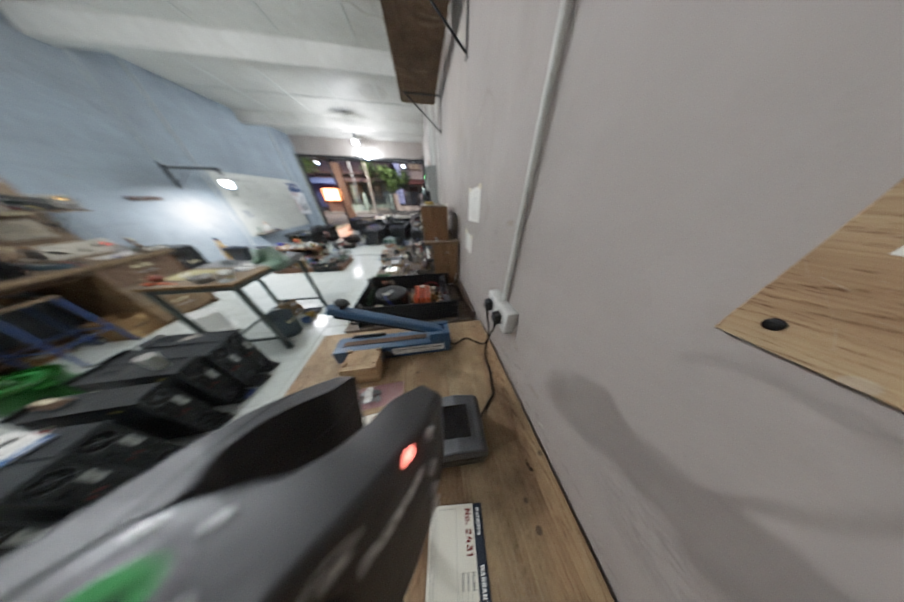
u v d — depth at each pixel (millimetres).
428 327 683
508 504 382
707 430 175
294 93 3225
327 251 4359
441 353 747
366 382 627
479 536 344
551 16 303
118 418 937
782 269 129
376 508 55
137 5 1740
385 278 1307
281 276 3447
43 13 1766
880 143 98
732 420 159
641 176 205
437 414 102
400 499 66
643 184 203
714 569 180
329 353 740
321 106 3687
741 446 155
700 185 162
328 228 5808
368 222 7003
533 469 432
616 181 231
